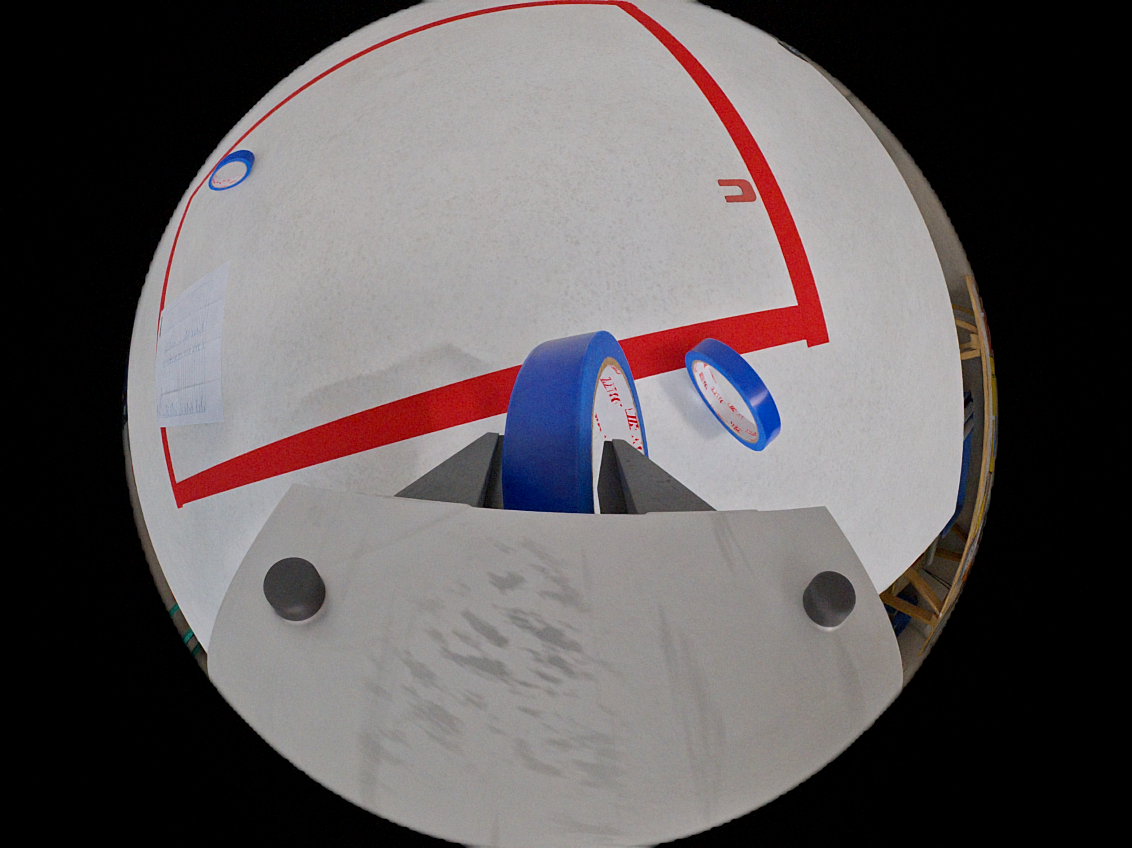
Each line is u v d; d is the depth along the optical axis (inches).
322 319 12.39
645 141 11.86
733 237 12.41
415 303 12.47
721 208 12.26
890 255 12.45
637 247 12.42
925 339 13.02
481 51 10.87
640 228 12.34
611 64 11.21
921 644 29.78
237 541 13.40
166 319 11.65
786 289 12.67
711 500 13.53
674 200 12.21
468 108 11.46
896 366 13.14
